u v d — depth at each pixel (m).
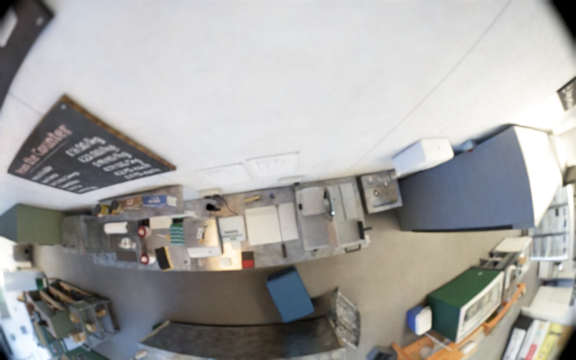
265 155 0.829
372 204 1.682
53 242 0.871
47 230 0.819
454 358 0.919
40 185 0.447
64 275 2.047
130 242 1.366
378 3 0.182
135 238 1.394
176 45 0.228
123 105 0.314
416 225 1.904
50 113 0.177
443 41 0.227
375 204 1.681
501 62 0.198
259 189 1.549
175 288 2.182
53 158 0.319
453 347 1.122
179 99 0.369
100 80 0.215
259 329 1.871
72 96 0.201
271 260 1.436
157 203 0.905
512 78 0.231
